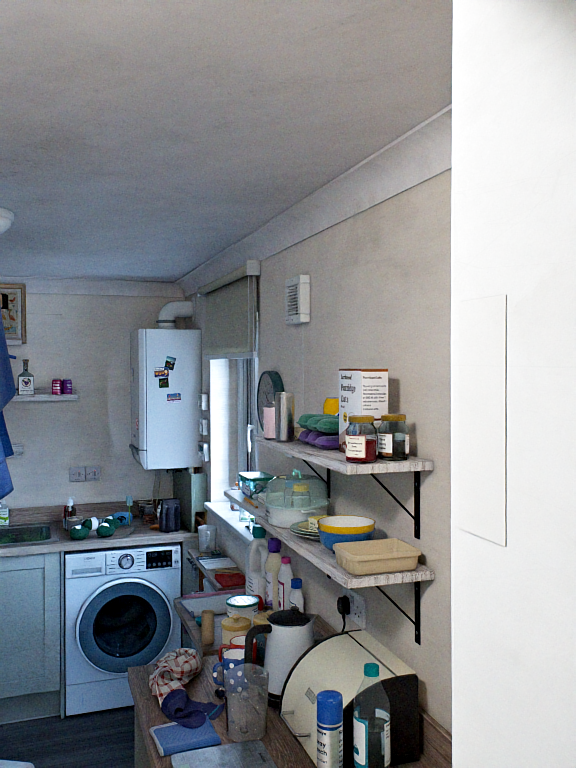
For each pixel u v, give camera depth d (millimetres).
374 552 1809
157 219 2600
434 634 1723
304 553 1912
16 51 1224
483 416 307
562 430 262
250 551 2867
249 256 3142
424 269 1747
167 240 3032
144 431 4073
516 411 287
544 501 272
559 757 267
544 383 271
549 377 268
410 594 1832
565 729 263
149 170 1953
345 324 2201
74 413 4414
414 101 1453
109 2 1060
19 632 3779
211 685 2115
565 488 261
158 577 3982
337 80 1345
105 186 2125
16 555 3762
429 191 1722
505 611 295
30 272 4058
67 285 4364
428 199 1726
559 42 262
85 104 1465
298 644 1986
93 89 1387
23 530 4230
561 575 264
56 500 4391
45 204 2362
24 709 3837
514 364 288
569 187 257
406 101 1453
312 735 1717
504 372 293
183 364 4135
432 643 1733
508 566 293
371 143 1723
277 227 2662
